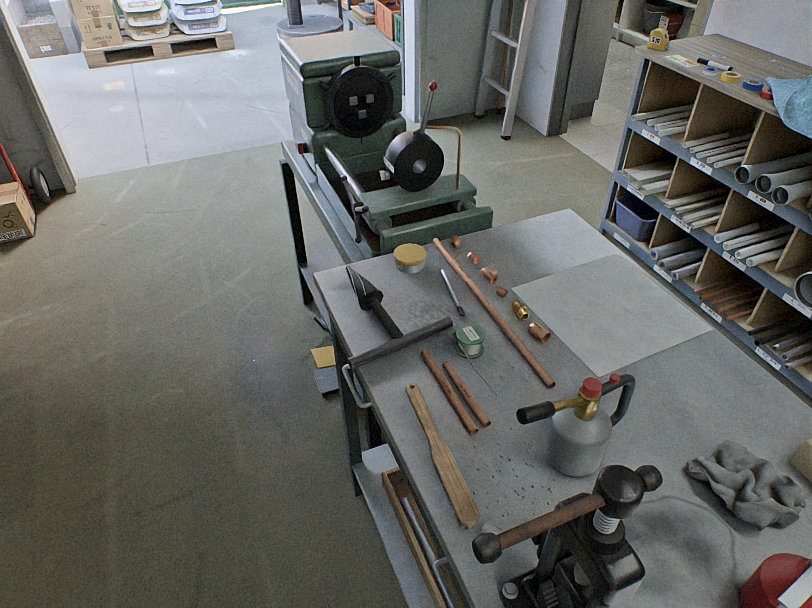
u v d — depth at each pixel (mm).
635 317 1164
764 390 1020
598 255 1328
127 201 3179
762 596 697
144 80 4583
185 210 3103
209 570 1640
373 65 1755
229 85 4487
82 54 5078
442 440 905
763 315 2237
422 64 3609
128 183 3331
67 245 2863
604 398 1009
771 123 2001
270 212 3081
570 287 1238
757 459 894
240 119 3999
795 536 817
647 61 2342
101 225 2998
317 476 1867
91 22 4637
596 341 1115
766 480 861
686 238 2610
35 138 3094
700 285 2431
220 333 2377
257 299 2539
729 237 2206
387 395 1018
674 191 2456
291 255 2785
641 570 565
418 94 3812
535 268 1293
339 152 1838
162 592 1595
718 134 2291
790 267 2091
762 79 2022
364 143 1854
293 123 1990
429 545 1489
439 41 3654
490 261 1314
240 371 2216
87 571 1640
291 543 1698
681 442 939
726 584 768
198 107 4164
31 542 1707
